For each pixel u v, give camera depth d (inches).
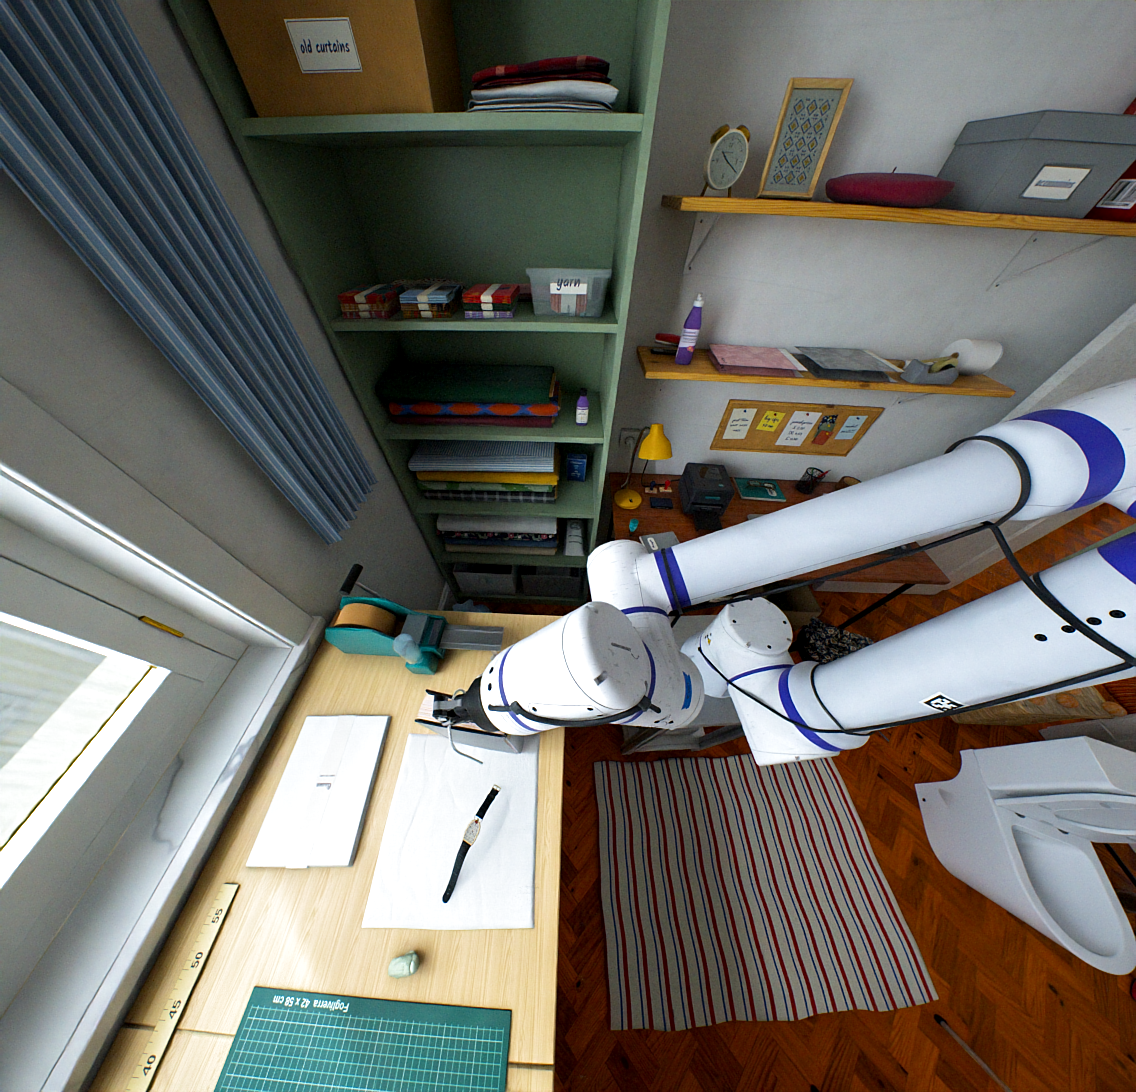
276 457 23.90
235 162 22.34
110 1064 16.10
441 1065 16.39
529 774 25.31
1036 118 22.55
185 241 17.28
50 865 17.49
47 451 14.35
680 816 50.18
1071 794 34.58
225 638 27.67
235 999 17.69
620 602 15.72
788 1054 35.60
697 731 53.26
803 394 48.06
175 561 19.74
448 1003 17.83
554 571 75.07
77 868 18.69
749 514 52.20
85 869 19.04
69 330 15.16
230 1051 16.47
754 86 26.77
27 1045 15.34
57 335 14.79
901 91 26.41
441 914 20.17
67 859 18.15
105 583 19.87
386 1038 16.92
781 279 37.37
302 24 18.38
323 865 21.28
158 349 18.76
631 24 24.16
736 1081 34.46
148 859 20.10
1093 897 36.13
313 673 30.21
